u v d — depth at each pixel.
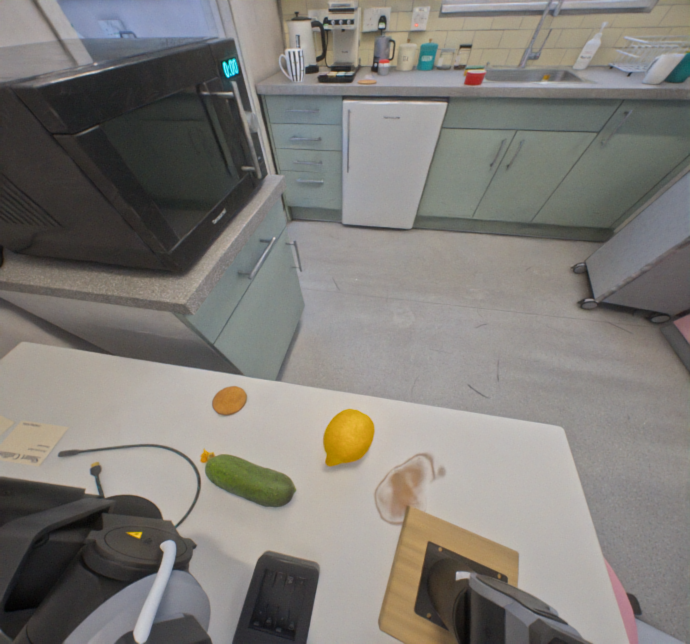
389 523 0.354
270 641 0.276
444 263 1.776
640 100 1.192
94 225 0.405
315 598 0.311
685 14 1.266
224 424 0.441
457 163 1.551
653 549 0.857
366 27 1.459
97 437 0.432
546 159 1.456
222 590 0.317
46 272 0.506
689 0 1.231
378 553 0.335
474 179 1.613
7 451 0.421
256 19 1.300
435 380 1.245
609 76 1.292
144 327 0.581
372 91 1.300
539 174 1.528
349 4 1.194
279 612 0.297
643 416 1.120
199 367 0.812
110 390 0.484
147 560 0.122
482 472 0.388
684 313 1.319
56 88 0.262
